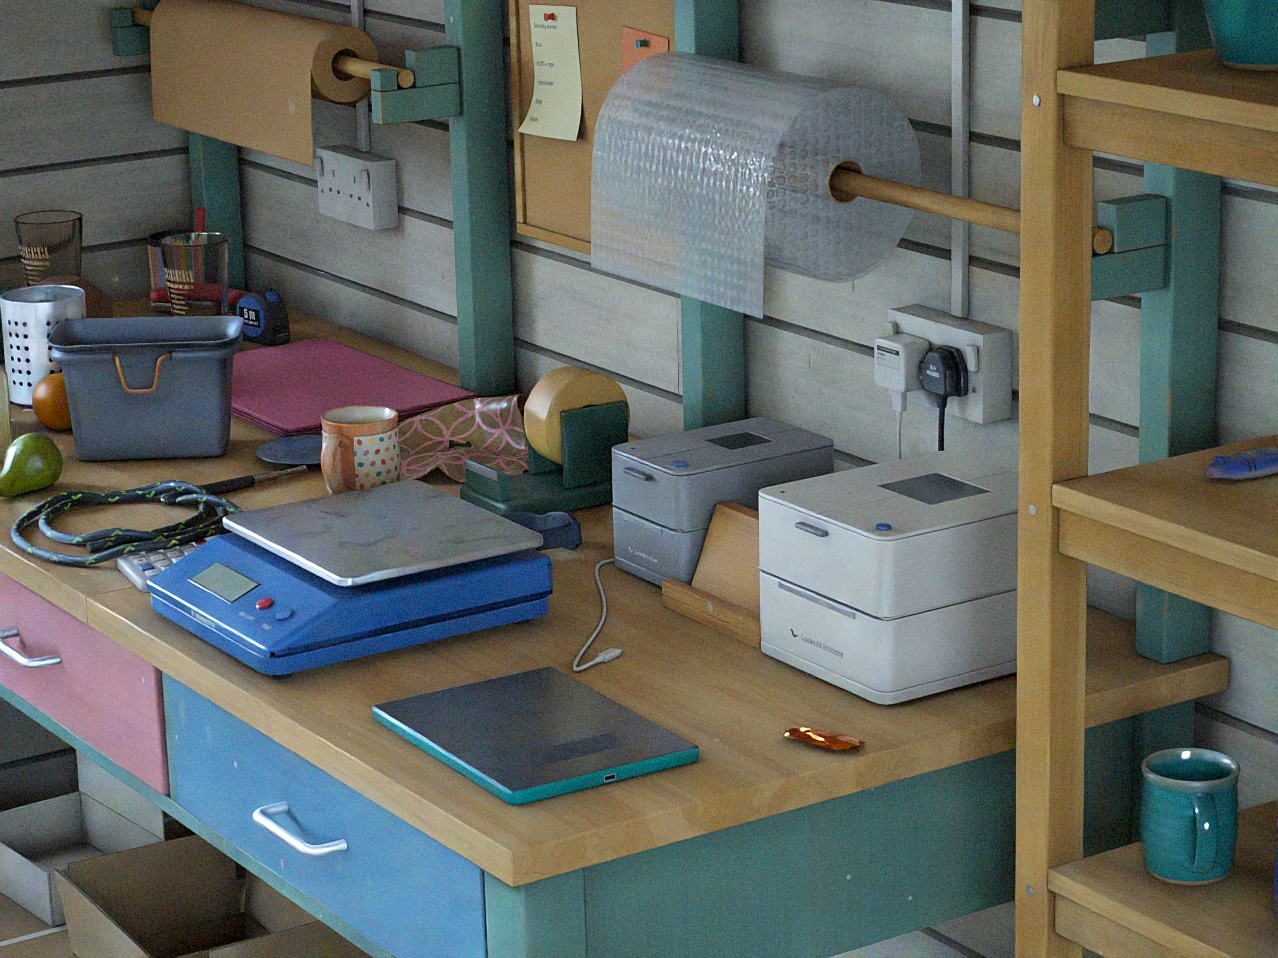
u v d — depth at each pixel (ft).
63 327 11.848
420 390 12.433
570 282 12.111
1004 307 9.940
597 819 8.246
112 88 14.385
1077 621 8.231
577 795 8.411
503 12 12.184
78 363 11.544
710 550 9.923
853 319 10.621
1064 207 7.900
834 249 10.644
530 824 8.225
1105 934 8.244
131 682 10.196
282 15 12.732
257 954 11.199
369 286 13.499
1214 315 9.082
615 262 11.715
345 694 9.217
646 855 8.439
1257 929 7.958
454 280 12.868
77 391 11.615
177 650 9.636
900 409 10.150
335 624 9.355
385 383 12.556
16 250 14.300
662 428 11.740
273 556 9.800
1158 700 9.202
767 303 11.029
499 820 8.257
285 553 9.650
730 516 9.879
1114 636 9.538
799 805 8.541
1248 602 7.569
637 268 11.591
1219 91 7.397
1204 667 9.276
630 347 11.830
